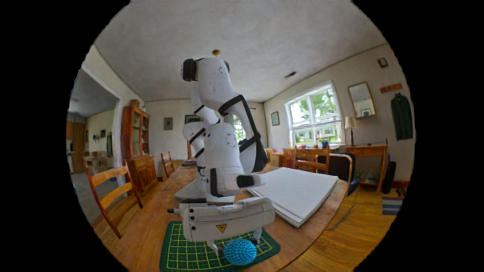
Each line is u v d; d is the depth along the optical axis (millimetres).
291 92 2344
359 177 760
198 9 361
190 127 479
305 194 313
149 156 1739
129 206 249
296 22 523
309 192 317
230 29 753
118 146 936
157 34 467
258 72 1781
